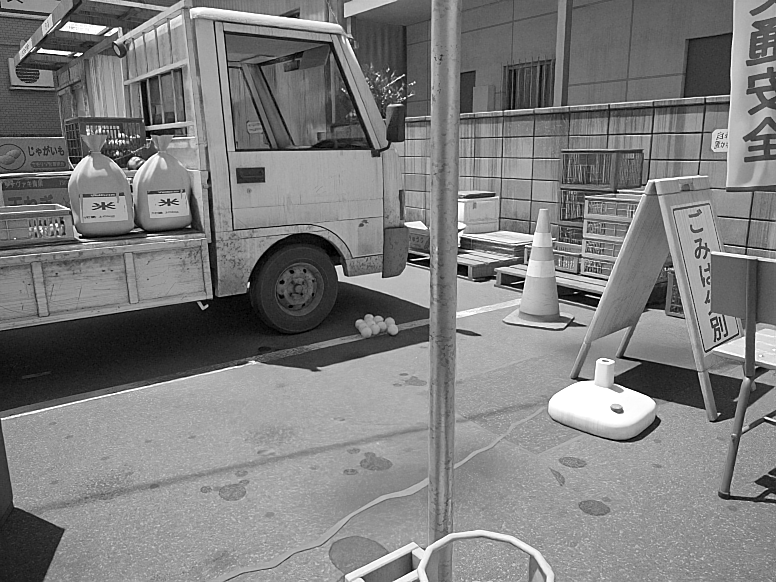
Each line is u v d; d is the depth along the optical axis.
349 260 3.711
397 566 1.363
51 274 2.735
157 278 3.006
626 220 4.135
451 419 1.123
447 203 1.029
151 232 3.130
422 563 0.885
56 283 2.751
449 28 0.967
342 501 1.908
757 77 3.758
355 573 1.307
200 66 3.040
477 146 6.388
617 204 4.183
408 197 7.455
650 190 2.473
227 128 3.147
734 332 2.669
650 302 4.186
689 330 2.436
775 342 2.023
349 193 3.614
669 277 3.886
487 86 8.586
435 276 1.062
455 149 1.015
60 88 9.912
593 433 2.322
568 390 2.503
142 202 3.056
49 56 9.217
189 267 3.092
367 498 1.923
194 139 3.240
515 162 5.998
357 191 3.645
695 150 4.562
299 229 3.462
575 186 4.883
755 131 3.814
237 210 3.231
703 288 2.538
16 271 2.655
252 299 3.476
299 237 3.769
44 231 2.774
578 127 5.360
